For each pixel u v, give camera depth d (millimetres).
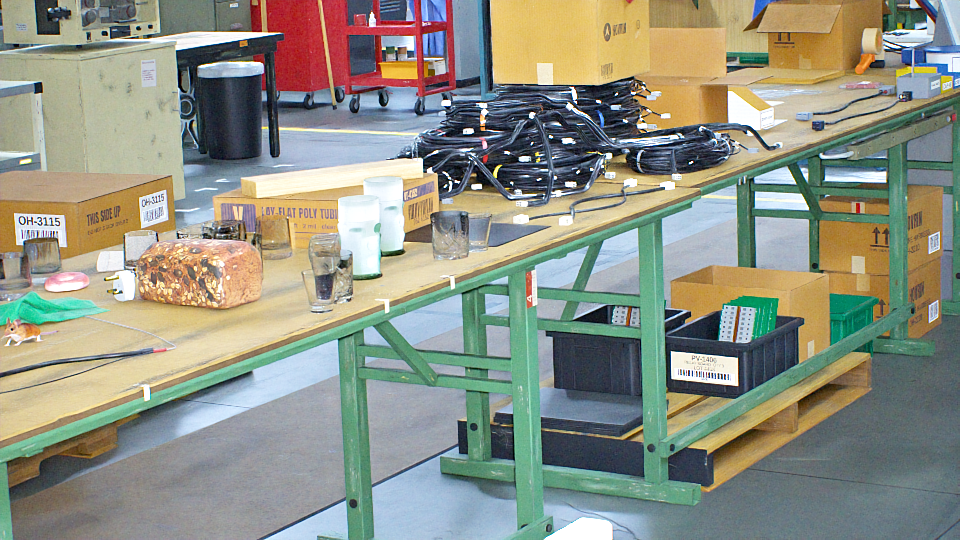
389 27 14533
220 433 6831
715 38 6577
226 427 6899
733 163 6011
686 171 5860
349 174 5139
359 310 4342
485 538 5717
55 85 10462
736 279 7229
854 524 5708
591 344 6589
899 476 6110
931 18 8377
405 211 5148
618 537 5681
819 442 6478
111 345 4118
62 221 7158
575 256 9485
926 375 7208
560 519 5850
